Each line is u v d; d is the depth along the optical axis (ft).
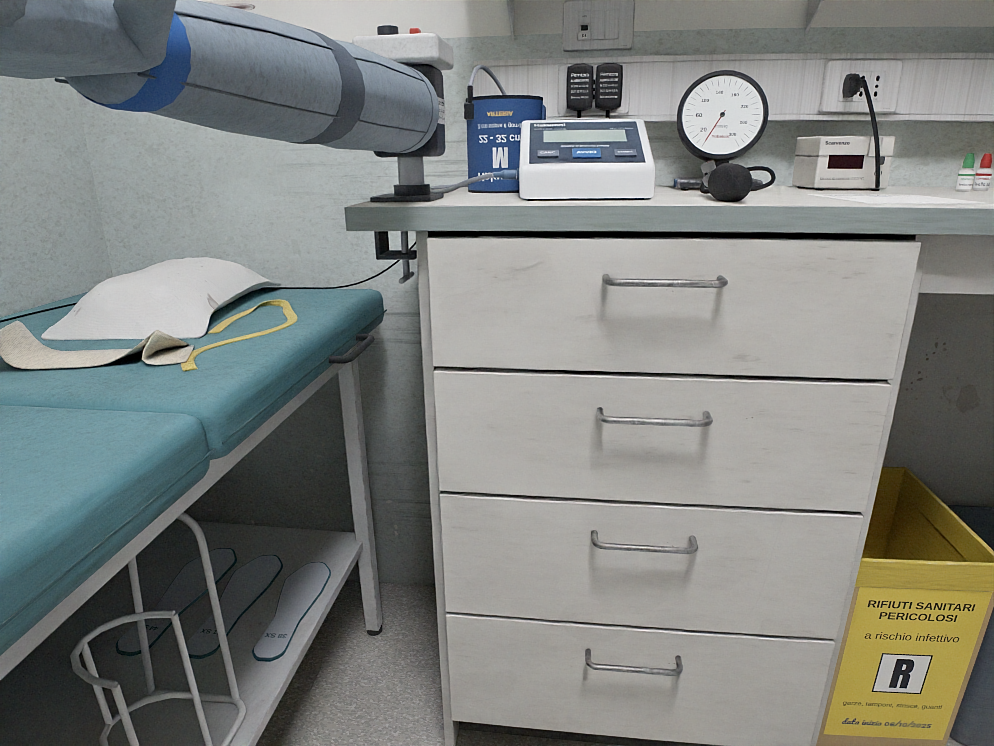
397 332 4.142
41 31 0.661
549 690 3.116
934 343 3.641
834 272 2.275
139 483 1.713
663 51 3.385
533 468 2.709
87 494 1.554
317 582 3.638
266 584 3.623
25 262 3.570
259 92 1.180
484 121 2.955
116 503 1.624
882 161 2.946
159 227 4.118
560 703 3.136
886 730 3.212
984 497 3.914
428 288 2.570
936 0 3.126
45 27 0.663
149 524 1.786
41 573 1.386
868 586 2.931
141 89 0.921
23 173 3.527
